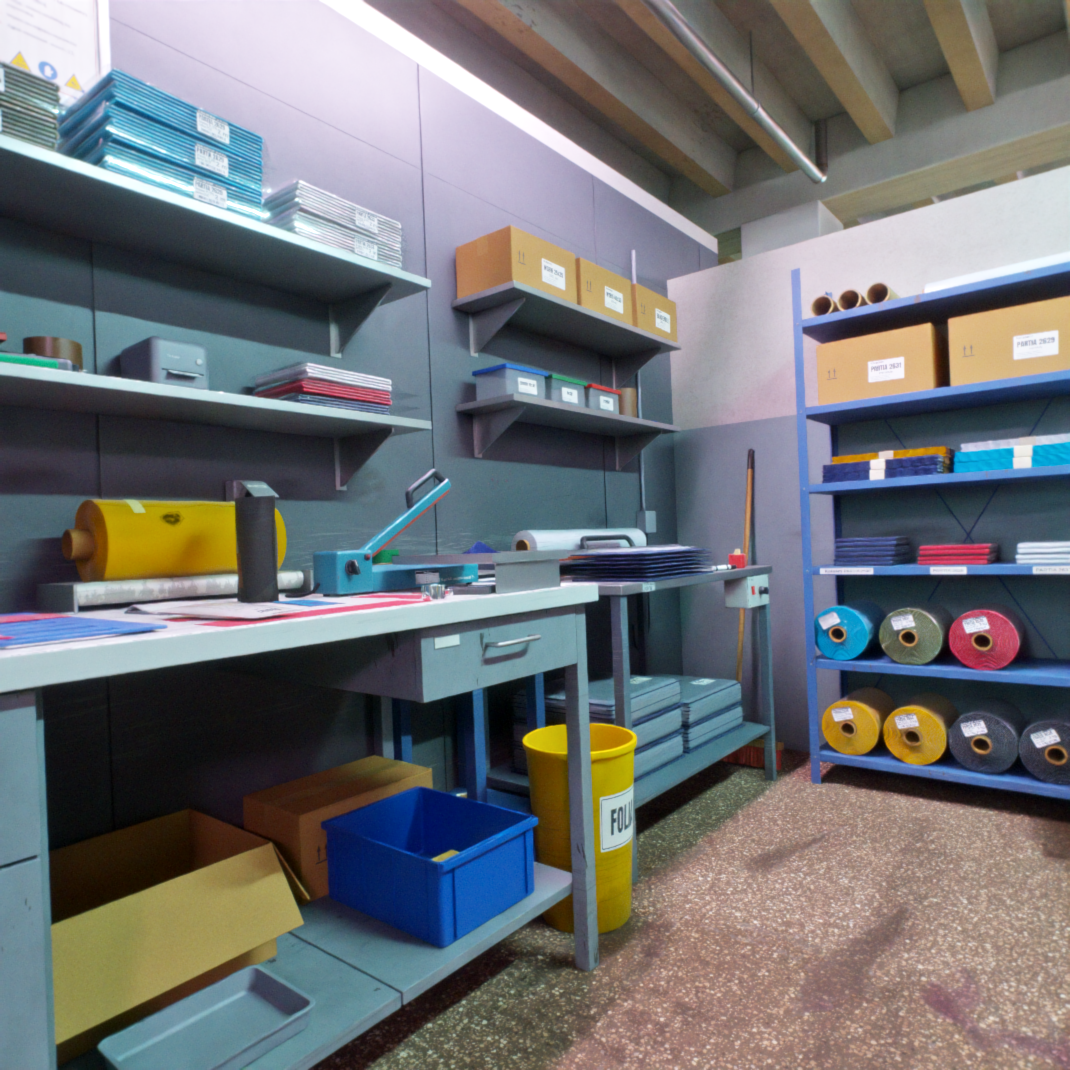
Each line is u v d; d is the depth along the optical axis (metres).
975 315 2.520
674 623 3.603
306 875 1.642
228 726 1.825
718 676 3.534
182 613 1.144
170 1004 1.280
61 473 1.558
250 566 1.474
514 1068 1.376
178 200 1.467
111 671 0.886
